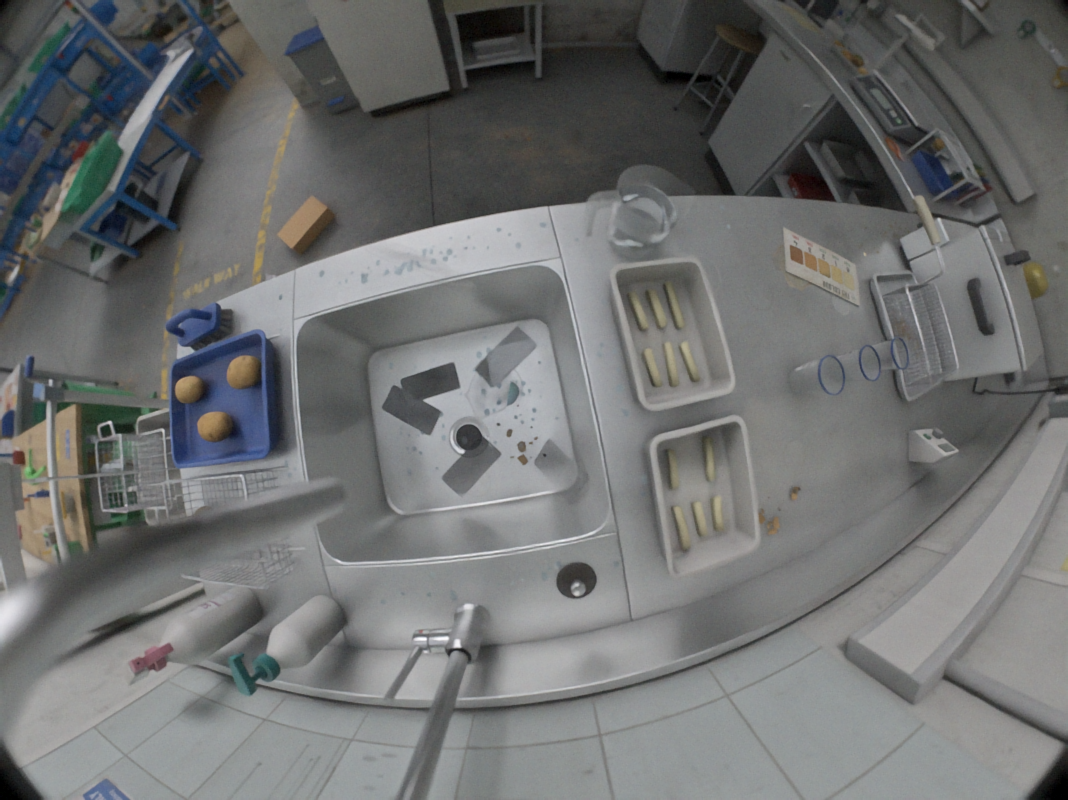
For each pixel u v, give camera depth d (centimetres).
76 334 137.5
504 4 101.4
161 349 134.2
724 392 35.8
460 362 63.6
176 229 144.8
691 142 151.8
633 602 36.7
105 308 140.2
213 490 38.2
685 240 44.0
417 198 144.7
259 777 11.6
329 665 30.3
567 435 61.6
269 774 12.4
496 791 15.3
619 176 146.7
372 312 46.6
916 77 47.7
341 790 13.3
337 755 17.5
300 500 13.3
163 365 132.7
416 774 12.3
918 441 36.8
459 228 44.2
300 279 43.3
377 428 61.7
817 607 28.3
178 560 6.1
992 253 23.5
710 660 27.6
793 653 22.8
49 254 159.3
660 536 36.7
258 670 20.4
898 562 26.6
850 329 42.3
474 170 147.1
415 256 43.5
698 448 39.5
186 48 114.6
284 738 17.8
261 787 10.5
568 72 160.7
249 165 153.3
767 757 12.6
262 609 35.4
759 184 114.7
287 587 36.3
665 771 14.9
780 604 29.1
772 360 41.4
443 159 148.5
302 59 109.4
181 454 36.7
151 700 14.1
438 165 147.9
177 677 20.6
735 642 26.6
